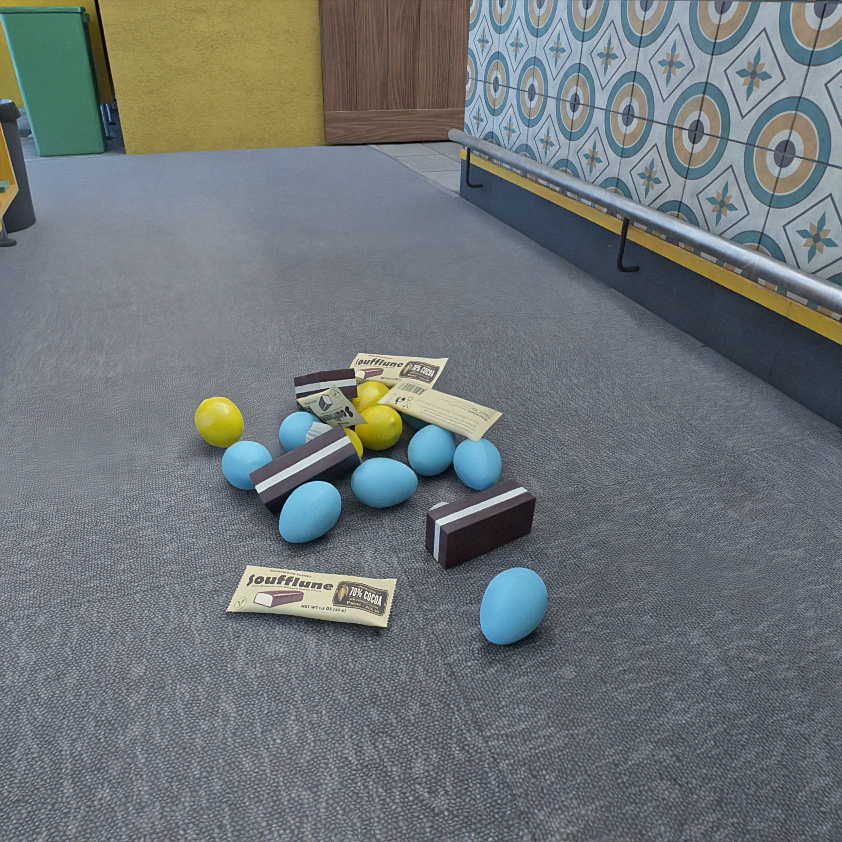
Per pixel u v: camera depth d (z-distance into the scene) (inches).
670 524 30.91
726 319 45.28
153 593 26.55
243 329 48.15
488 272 59.69
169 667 23.61
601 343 47.55
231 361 43.84
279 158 101.65
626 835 19.06
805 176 37.82
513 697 22.93
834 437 37.65
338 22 101.68
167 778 20.17
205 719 21.92
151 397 39.65
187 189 83.75
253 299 53.03
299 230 69.40
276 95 105.60
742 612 26.40
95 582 26.96
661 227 46.11
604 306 53.53
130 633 24.83
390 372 37.55
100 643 24.39
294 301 52.86
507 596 23.96
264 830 18.96
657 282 51.31
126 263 59.72
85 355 44.13
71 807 19.31
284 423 33.87
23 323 48.28
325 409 32.83
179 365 43.20
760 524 31.03
